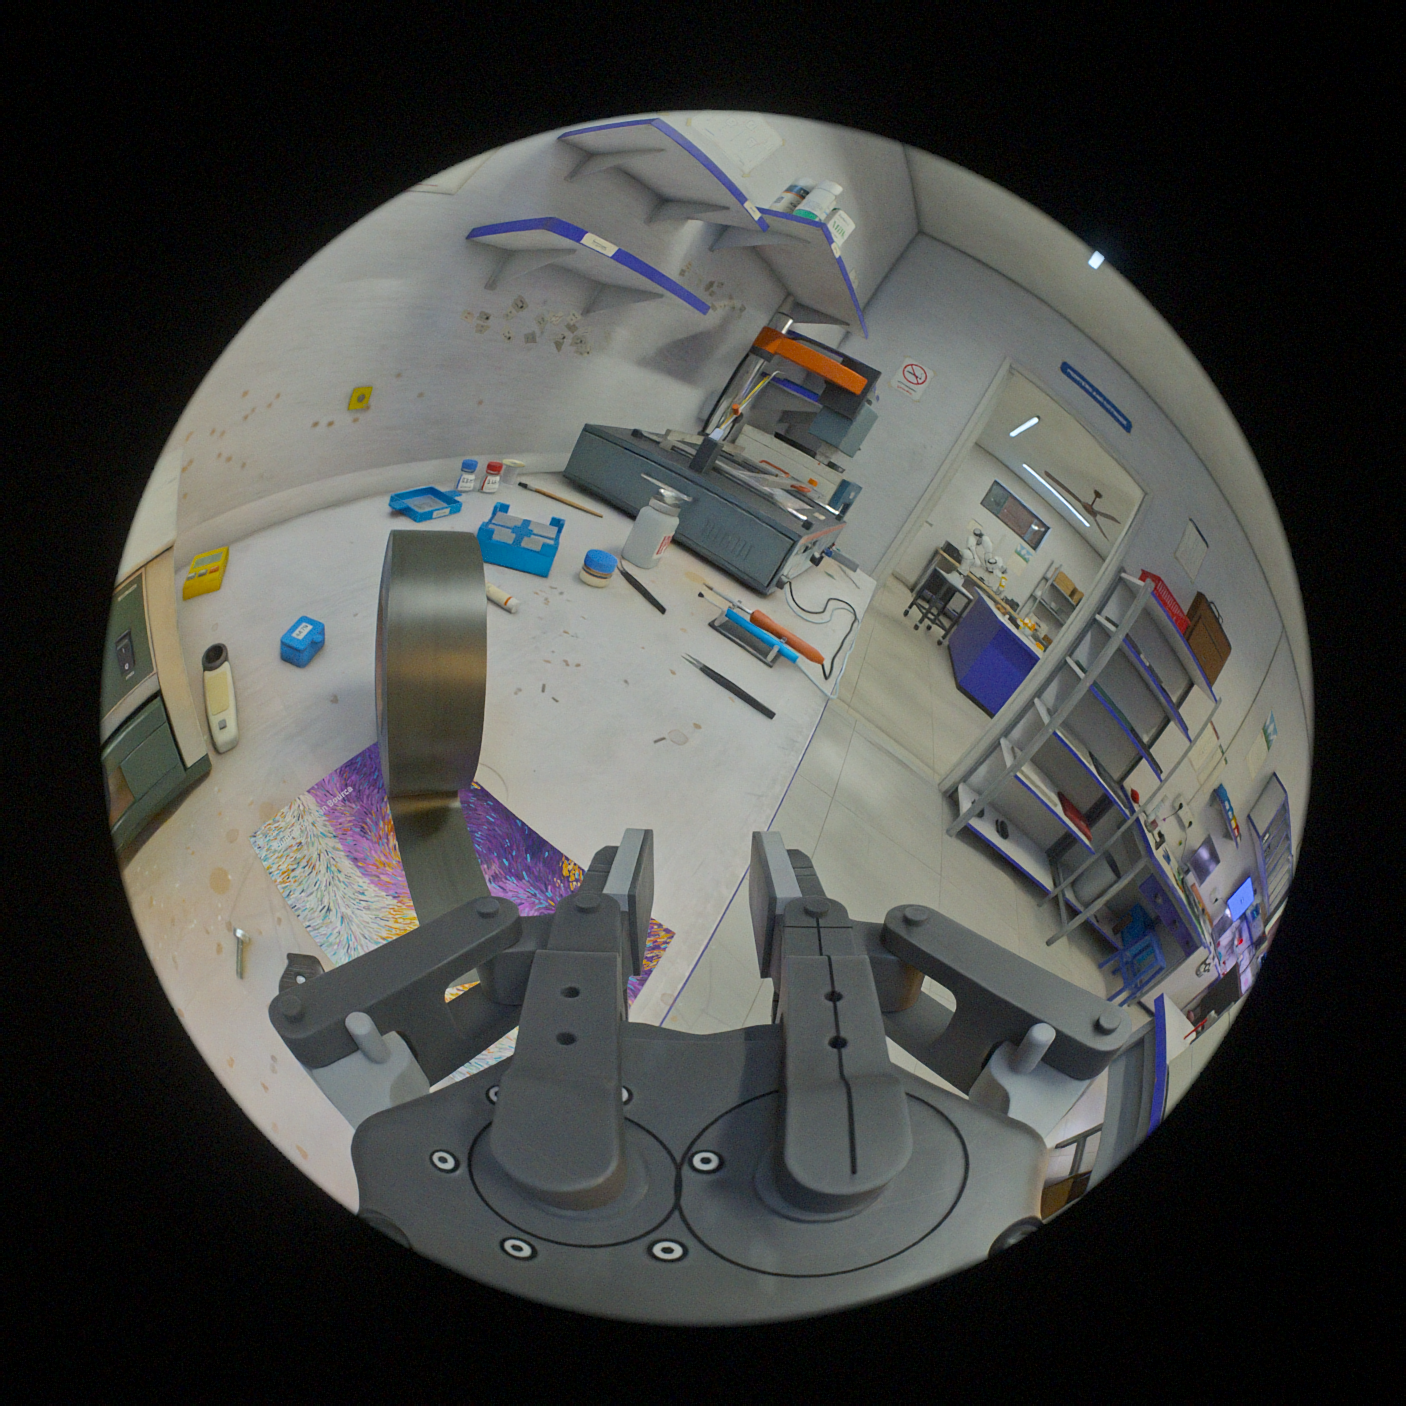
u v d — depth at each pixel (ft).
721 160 1.075
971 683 12.455
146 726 0.291
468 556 0.693
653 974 0.865
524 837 0.957
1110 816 6.344
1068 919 6.694
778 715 1.799
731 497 2.407
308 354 0.736
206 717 0.613
